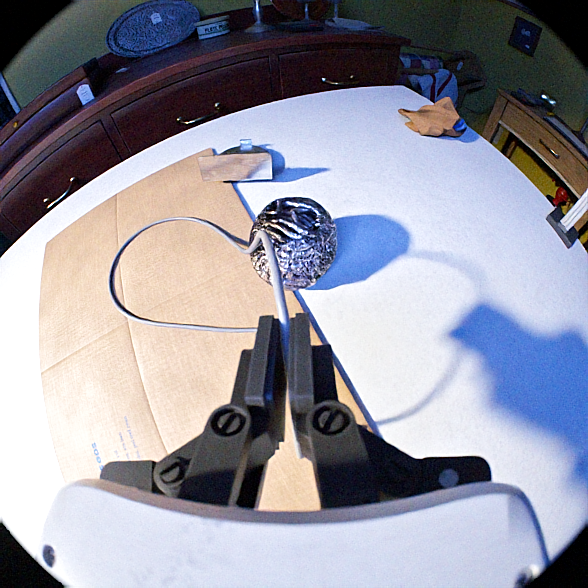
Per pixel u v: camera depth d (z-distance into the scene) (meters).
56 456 0.151
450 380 0.184
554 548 0.076
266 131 0.334
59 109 0.279
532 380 0.174
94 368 0.193
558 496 0.111
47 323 0.213
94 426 0.169
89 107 0.291
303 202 0.194
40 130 0.280
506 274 0.222
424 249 0.237
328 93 0.396
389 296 0.217
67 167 0.371
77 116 0.288
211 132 0.345
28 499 0.120
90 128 0.342
